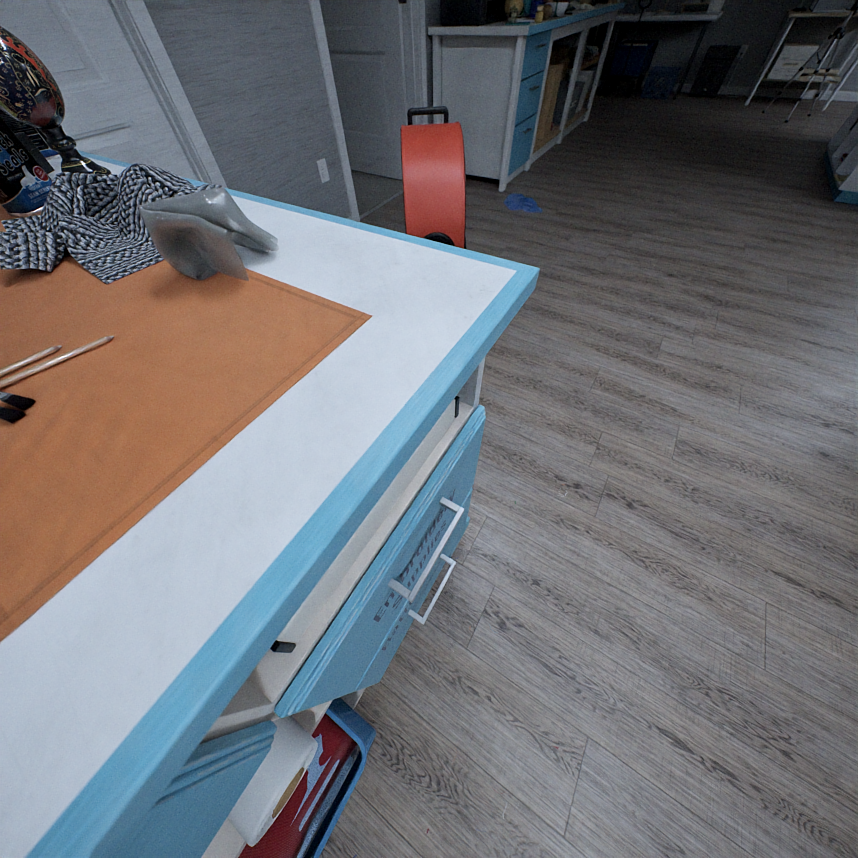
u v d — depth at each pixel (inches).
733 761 29.03
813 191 100.03
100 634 6.31
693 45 174.53
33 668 6.02
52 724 5.54
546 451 48.67
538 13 82.85
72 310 12.94
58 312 12.90
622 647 34.22
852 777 28.21
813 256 78.07
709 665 33.08
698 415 51.58
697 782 28.36
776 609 35.74
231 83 58.45
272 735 11.61
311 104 71.75
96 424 9.39
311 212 17.94
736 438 48.83
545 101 118.82
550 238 88.16
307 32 65.39
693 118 153.25
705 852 26.10
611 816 27.39
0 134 17.29
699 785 28.25
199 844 9.45
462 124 103.69
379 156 116.00
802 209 93.05
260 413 9.42
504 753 29.85
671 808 27.53
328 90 73.08
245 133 63.41
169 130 56.30
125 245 15.99
